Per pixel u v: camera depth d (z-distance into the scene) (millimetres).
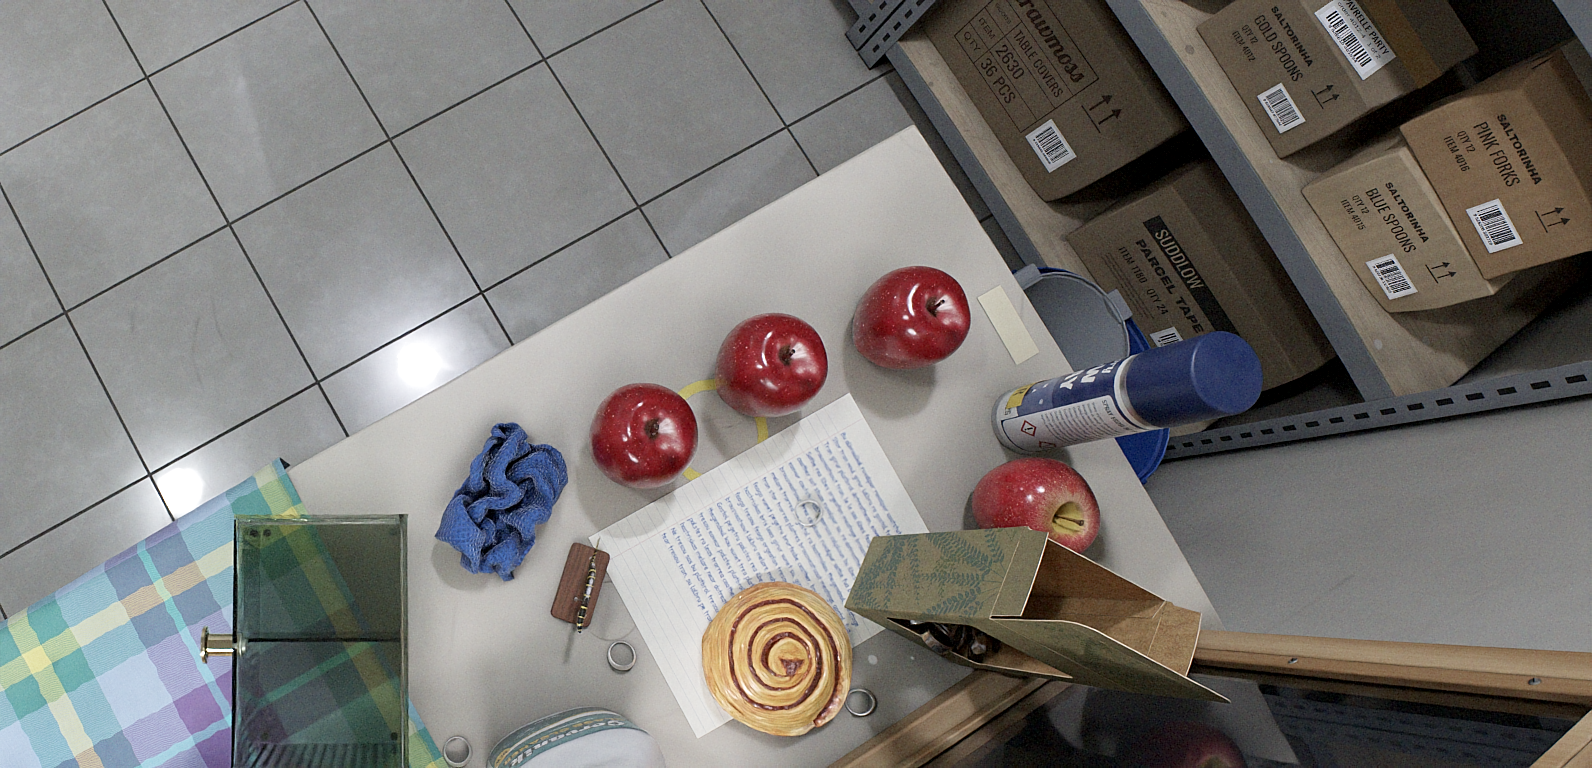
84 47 1732
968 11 1506
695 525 705
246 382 1641
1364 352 1107
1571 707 356
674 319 728
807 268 733
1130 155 1360
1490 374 1080
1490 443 939
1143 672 471
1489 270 958
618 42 1724
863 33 1676
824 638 668
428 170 1692
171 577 702
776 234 737
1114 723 586
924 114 1701
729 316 728
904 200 740
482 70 1718
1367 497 1009
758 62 1717
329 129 1704
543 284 1661
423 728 686
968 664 668
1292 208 1128
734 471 710
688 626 695
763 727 668
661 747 683
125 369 1646
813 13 1731
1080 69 1366
